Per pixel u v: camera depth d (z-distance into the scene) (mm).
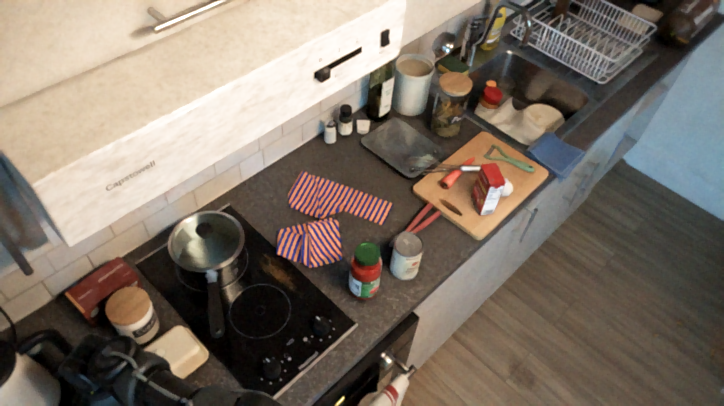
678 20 2125
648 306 2496
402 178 1678
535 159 1741
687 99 2668
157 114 676
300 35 796
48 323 1320
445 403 2166
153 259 1440
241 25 802
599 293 2524
